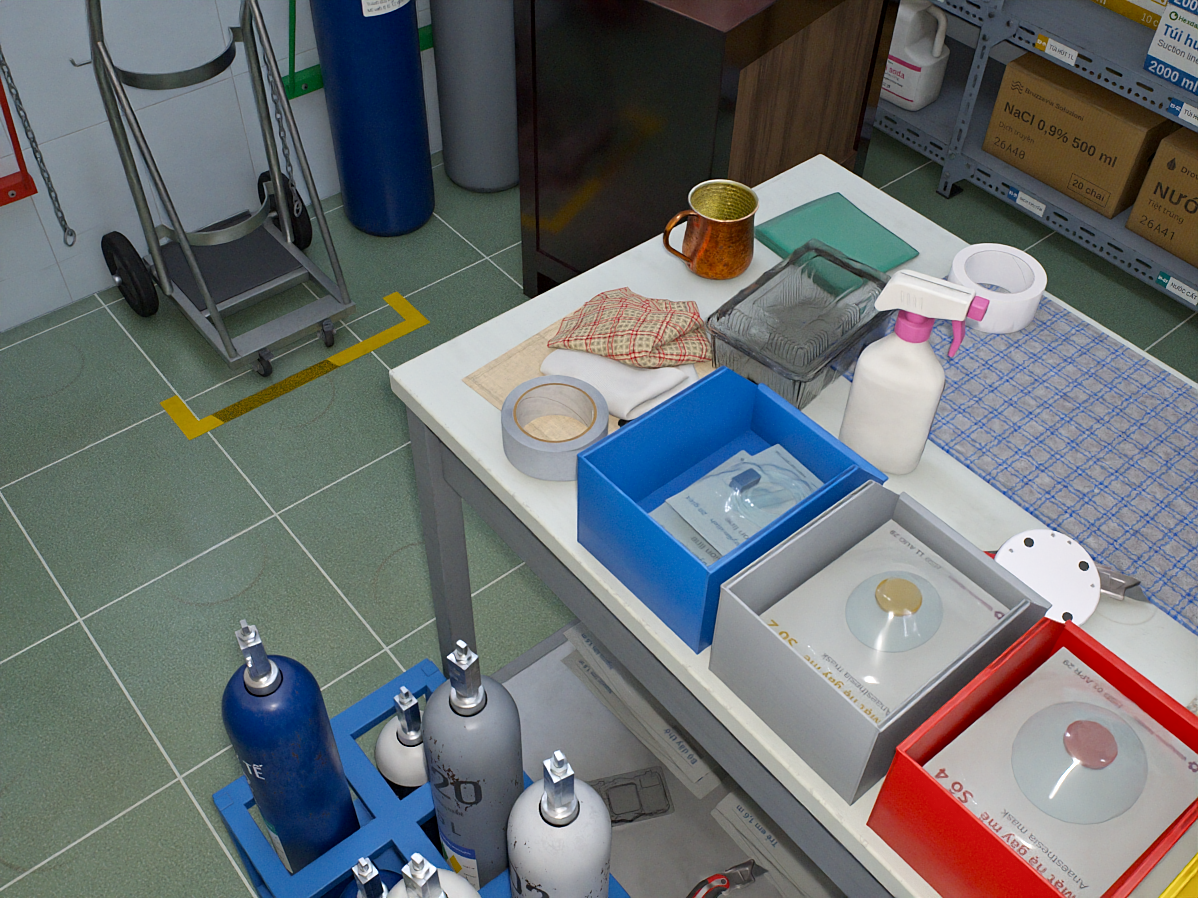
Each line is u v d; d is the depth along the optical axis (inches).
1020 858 32.24
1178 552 45.60
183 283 104.63
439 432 50.37
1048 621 37.54
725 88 81.71
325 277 105.73
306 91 109.38
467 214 118.50
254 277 105.37
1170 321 109.41
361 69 102.02
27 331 105.55
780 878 64.07
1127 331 108.34
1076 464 48.62
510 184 120.66
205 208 111.63
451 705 54.86
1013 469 48.36
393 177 110.41
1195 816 33.16
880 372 45.01
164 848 73.61
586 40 87.04
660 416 44.06
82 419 98.36
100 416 98.64
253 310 108.04
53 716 79.67
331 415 99.21
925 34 120.08
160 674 82.02
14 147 92.93
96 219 105.01
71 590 86.66
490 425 49.72
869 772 37.31
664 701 47.45
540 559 50.86
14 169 97.58
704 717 45.14
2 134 95.26
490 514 53.09
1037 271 54.09
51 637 83.90
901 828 36.38
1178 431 50.01
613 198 94.94
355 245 114.78
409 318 107.67
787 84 89.78
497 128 115.24
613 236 97.59
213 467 95.04
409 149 109.34
